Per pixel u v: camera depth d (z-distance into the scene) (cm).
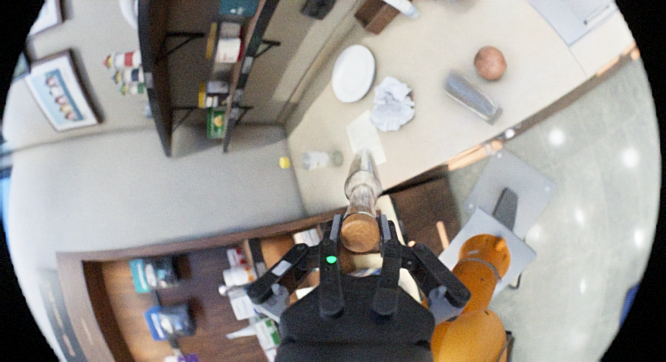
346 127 71.9
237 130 99.9
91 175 46.7
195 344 47.4
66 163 36.7
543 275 63.5
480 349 10.3
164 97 52.6
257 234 55.7
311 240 68.7
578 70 13.4
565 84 17.1
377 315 7.8
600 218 34.4
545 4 13.7
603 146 33.4
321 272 10.9
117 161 57.7
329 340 5.5
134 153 64.3
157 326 34.2
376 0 48.4
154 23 25.2
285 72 78.6
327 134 81.8
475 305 21.8
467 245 42.6
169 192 70.0
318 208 92.7
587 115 40.9
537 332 52.7
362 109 64.5
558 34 14.5
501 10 23.4
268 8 32.6
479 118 35.2
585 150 45.1
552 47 17.0
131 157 62.9
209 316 57.0
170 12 33.0
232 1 31.5
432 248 85.8
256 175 96.8
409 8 38.4
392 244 13.2
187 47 47.7
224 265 70.3
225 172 88.5
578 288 37.6
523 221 80.3
